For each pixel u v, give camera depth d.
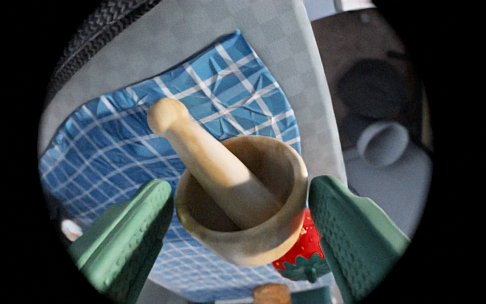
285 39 0.101
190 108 0.126
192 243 0.224
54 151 0.149
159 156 0.149
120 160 0.153
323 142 0.138
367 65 0.731
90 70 0.113
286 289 0.281
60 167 0.162
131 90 0.119
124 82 0.118
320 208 0.081
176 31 0.101
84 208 0.198
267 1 0.091
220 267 0.260
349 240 0.055
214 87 0.117
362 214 0.055
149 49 0.106
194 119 0.131
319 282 0.293
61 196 0.190
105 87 0.120
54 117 0.133
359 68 0.761
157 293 0.395
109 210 0.065
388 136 0.884
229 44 0.103
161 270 0.281
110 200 0.184
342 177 0.159
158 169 0.156
